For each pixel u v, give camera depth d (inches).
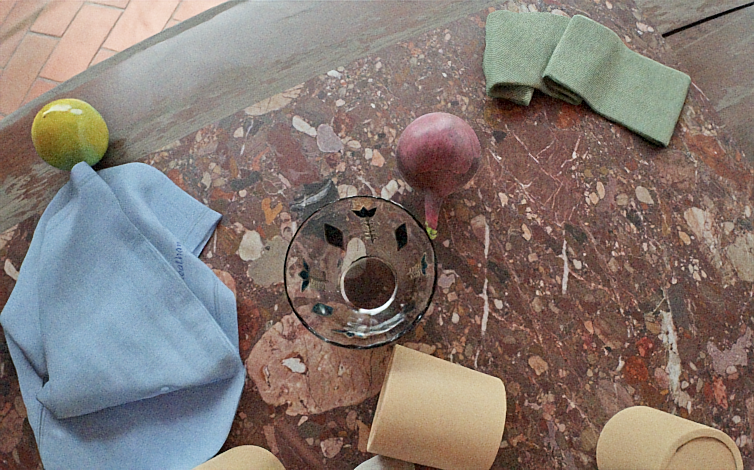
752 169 14.80
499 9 16.77
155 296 13.64
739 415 12.74
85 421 13.20
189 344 13.30
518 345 13.64
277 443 13.17
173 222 14.95
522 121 15.52
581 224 14.52
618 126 15.37
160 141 15.95
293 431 13.24
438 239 14.57
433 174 12.76
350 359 13.72
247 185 15.28
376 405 13.36
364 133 15.62
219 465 10.52
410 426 10.35
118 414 13.35
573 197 14.76
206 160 15.58
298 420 13.32
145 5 56.14
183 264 13.96
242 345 13.94
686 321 13.59
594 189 14.81
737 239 14.19
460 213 14.76
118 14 56.03
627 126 15.17
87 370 12.57
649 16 16.66
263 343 13.93
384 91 16.01
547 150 15.22
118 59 17.01
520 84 15.05
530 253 14.35
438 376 11.04
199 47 16.93
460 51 16.33
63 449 12.76
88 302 13.50
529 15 16.34
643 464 10.23
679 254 14.14
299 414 13.36
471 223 14.66
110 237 14.29
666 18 16.62
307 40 16.78
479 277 14.21
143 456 13.06
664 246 14.23
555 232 14.49
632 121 15.16
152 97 16.45
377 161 15.33
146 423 13.31
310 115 15.87
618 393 13.15
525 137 15.36
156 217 14.30
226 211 15.08
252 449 12.66
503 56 15.17
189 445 13.07
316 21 17.00
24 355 13.45
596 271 14.12
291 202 15.07
